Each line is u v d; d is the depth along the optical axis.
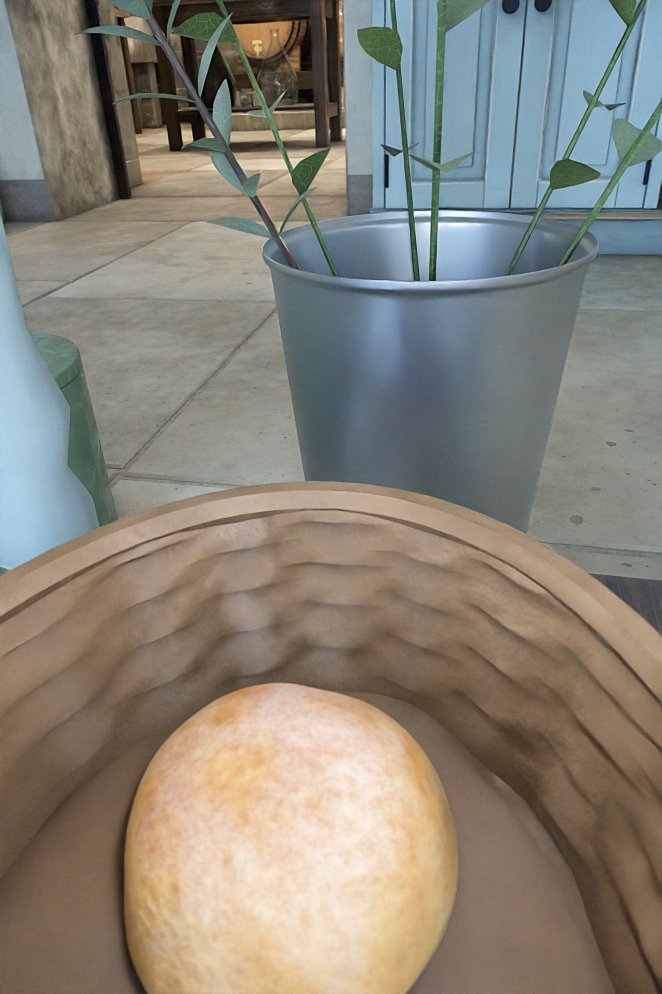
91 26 2.490
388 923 0.154
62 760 0.225
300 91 6.595
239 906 0.150
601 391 0.999
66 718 0.223
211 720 0.187
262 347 1.216
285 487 0.246
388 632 0.251
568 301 0.408
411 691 0.255
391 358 0.395
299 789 0.163
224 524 0.245
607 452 0.845
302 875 0.151
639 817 0.176
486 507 0.459
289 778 0.165
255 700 0.191
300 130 5.578
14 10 2.124
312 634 0.260
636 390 0.998
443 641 0.242
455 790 0.223
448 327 0.380
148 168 3.680
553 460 0.833
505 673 0.222
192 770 0.173
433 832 0.168
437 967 0.179
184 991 0.153
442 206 1.661
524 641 0.220
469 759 0.233
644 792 0.175
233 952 0.149
